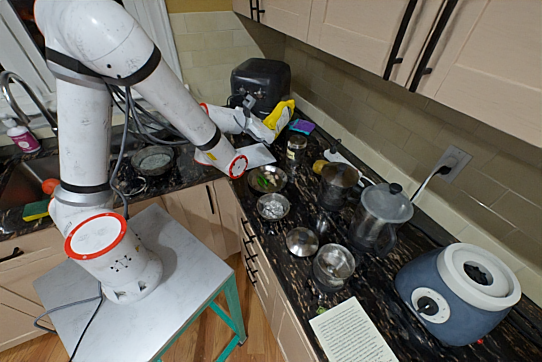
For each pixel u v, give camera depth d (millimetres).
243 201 880
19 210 825
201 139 536
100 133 478
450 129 699
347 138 1122
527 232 605
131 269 525
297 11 715
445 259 531
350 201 813
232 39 1232
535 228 588
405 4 430
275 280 827
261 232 781
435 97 422
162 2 999
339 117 1130
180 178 964
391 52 440
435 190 798
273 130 833
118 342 518
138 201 900
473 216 712
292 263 703
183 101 445
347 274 651
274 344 1311
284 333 1000
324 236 775
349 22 553
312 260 711
